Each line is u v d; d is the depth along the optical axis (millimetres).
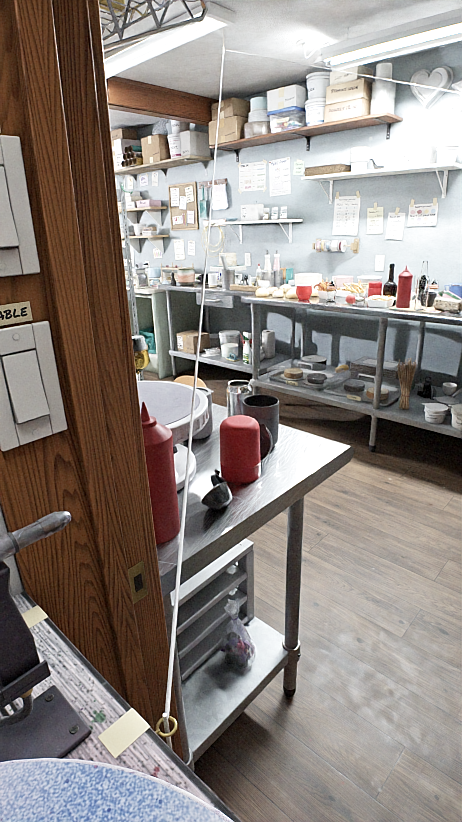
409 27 2160
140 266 4943
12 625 294
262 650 1323
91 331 465
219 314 4637
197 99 3610
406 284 2534
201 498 880
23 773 202
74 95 404
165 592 698
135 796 193
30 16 351
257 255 4092
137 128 4646
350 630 1640
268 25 2348
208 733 1097
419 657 1518
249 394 1160
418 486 2540
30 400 435
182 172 4405
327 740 1274
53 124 388
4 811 187
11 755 324
